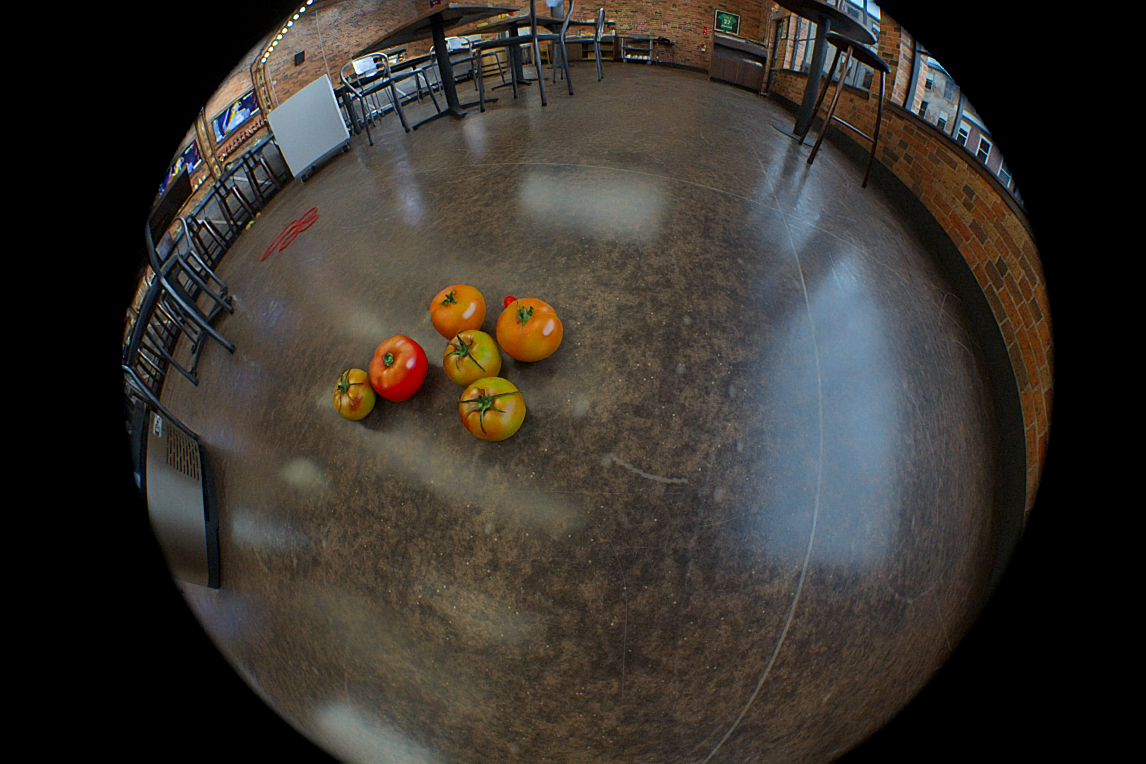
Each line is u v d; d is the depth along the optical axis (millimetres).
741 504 263
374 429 311
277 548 205
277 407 324
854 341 356
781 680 139
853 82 833
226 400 330
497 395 271
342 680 112
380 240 517
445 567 238
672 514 265
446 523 262
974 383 285
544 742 119
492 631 205
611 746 115
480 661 183
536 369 347
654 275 416
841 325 372
